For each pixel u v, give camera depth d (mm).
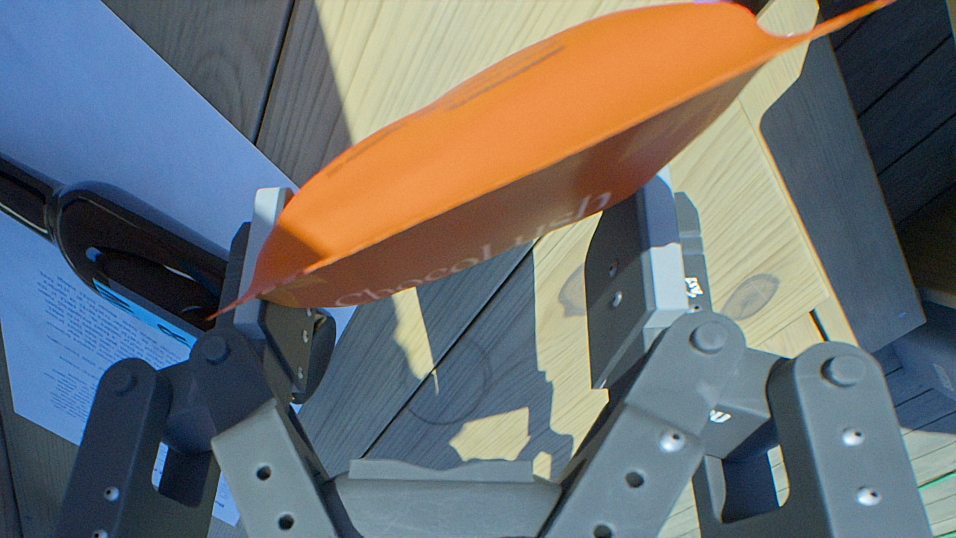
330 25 150
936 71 617
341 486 59
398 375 252
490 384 248
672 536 1441
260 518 53
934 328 779
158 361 267
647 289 61
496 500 56
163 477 84
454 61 152
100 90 171
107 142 184
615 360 72
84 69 167
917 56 609
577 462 64
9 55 167
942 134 663
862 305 694
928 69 617
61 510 63
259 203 75
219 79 164
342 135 172
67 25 159
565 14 141
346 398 270
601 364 77
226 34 155
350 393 266
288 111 169
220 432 62
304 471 54
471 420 269
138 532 65
